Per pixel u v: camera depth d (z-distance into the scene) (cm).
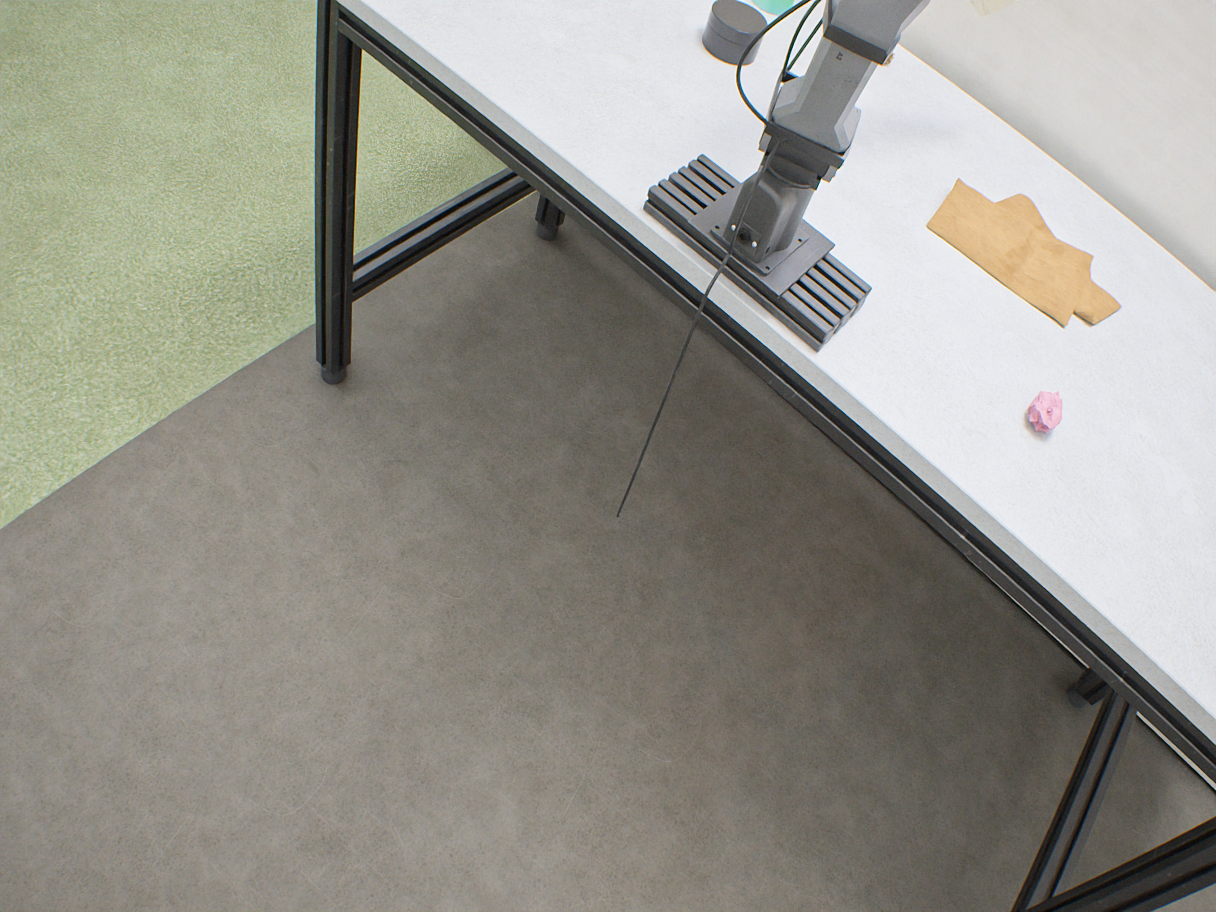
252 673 145.5
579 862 142.8
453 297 199.9
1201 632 91.8
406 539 165.9
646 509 182.6
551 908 137.9
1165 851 104.5
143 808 129.6
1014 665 184.5
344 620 154.6
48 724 131.7
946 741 170.9
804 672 171.6
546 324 202.4
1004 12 135.4
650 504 183.5
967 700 177.1
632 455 188.9
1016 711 178.5
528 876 139.7
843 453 203.9
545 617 164.6
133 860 125.2
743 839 151.4
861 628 180.1
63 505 151.5
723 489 190.1
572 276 212.4
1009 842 162.4
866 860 154.3
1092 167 138.5
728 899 145.2
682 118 116.6
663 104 117.3
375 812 139.0
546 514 176.2
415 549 165.3
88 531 150.3
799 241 102.7
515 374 192.7
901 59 141.9
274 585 154.6
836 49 73.1
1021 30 135.1
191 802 132.1
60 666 137.0
